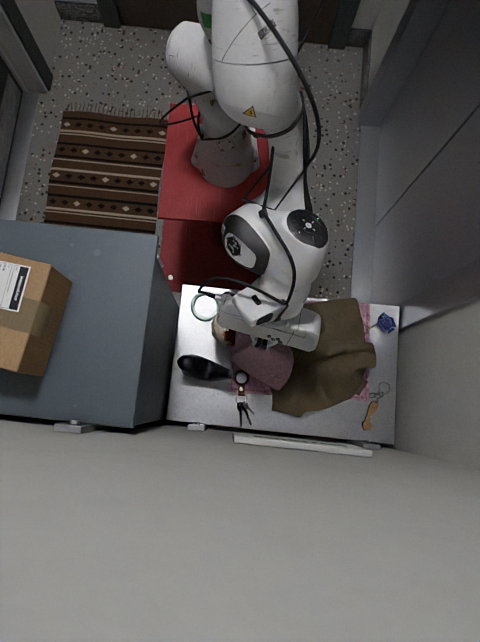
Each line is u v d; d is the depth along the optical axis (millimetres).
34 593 129
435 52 1284
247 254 696
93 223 1691
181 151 1194
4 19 1446
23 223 730
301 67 1811
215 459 496
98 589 136
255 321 729
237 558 178
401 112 1522
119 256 721
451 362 860
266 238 675
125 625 117
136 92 1789
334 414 1068
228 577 158
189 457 488
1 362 601
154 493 284
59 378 688
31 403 681
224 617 127
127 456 442
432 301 943
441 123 1192
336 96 1790
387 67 1464
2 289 617
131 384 686
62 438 538
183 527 214
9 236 726
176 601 134
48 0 1720
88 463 373
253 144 1188
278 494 327
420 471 608
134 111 1772
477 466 739
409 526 268
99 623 116
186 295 1116
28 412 679
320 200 1715
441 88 1216
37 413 678
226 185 1169
